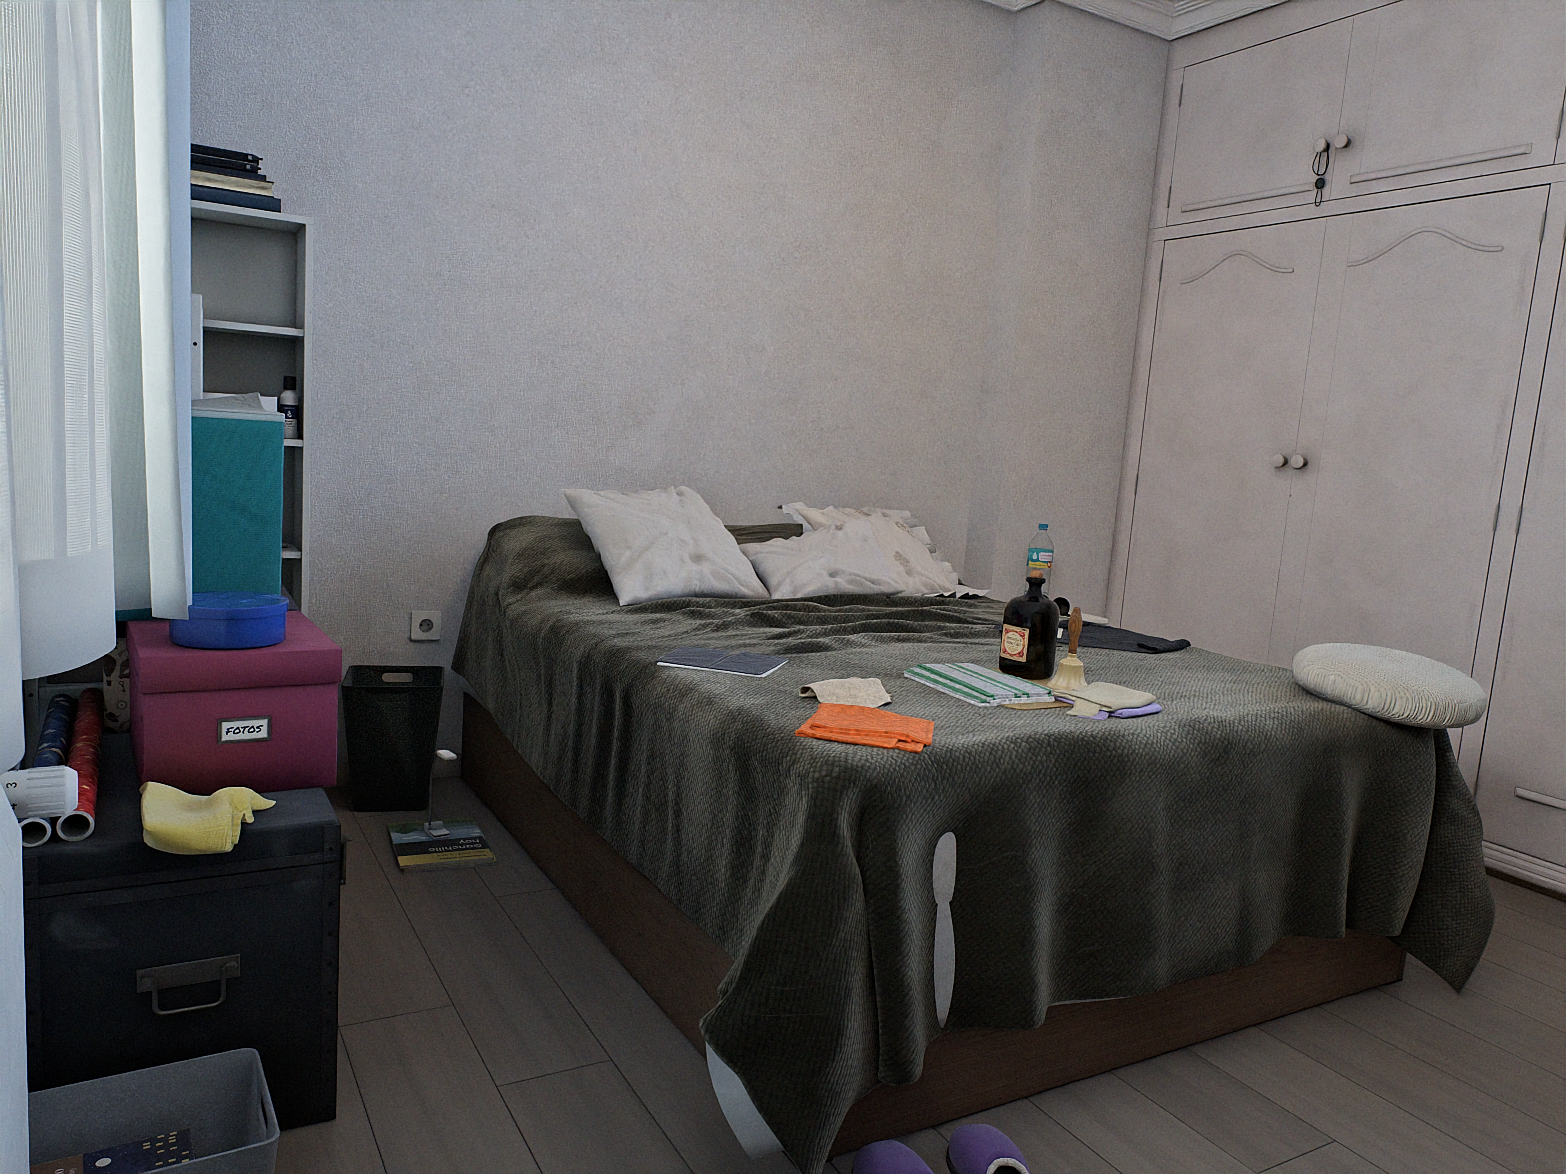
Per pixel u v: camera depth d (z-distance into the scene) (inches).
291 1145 61.97
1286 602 140.55
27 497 21.53
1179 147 154.34
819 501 146.21
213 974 59.75
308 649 65.69
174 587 41.00
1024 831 65.96
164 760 62.40
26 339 21.25
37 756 65.22
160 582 41.07
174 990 59.01
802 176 137.62
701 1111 67.77
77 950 56.42
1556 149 113.74
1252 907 76.70
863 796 60.56
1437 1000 89.36
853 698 74.67
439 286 118.23
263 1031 61.64
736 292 135.59
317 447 114.69
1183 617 154.36
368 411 116.62
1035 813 66.56
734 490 139.67
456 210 117.89
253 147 107.66
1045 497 157.54
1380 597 129.96
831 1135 58.24
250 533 72.58
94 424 23.66
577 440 128.45
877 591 121.03
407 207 115.43
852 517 133.77
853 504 148.97
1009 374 151.53
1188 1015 78.67
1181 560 154.58
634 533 114.14
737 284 135.49
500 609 111.62
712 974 72.03
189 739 62.93
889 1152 61.04
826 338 142.91
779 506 132.69
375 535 118.91
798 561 121.84
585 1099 68.14
